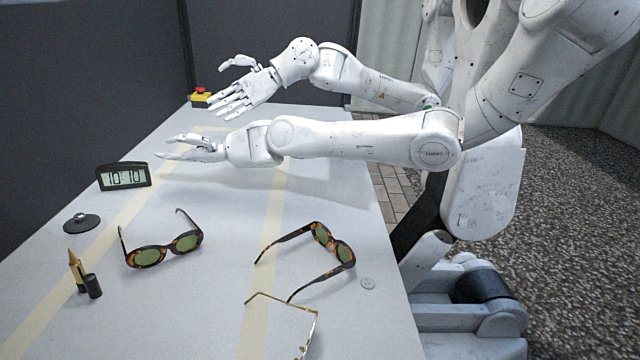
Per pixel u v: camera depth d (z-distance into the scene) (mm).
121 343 480
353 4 1347
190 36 1394
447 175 778
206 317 527
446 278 1065
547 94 448
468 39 628
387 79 870
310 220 771
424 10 819
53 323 500
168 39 1250
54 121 707
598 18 368
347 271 637
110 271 596
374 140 604
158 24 1163
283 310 549
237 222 746
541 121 3917
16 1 602
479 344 899
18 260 603
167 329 504
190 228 716
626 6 362
